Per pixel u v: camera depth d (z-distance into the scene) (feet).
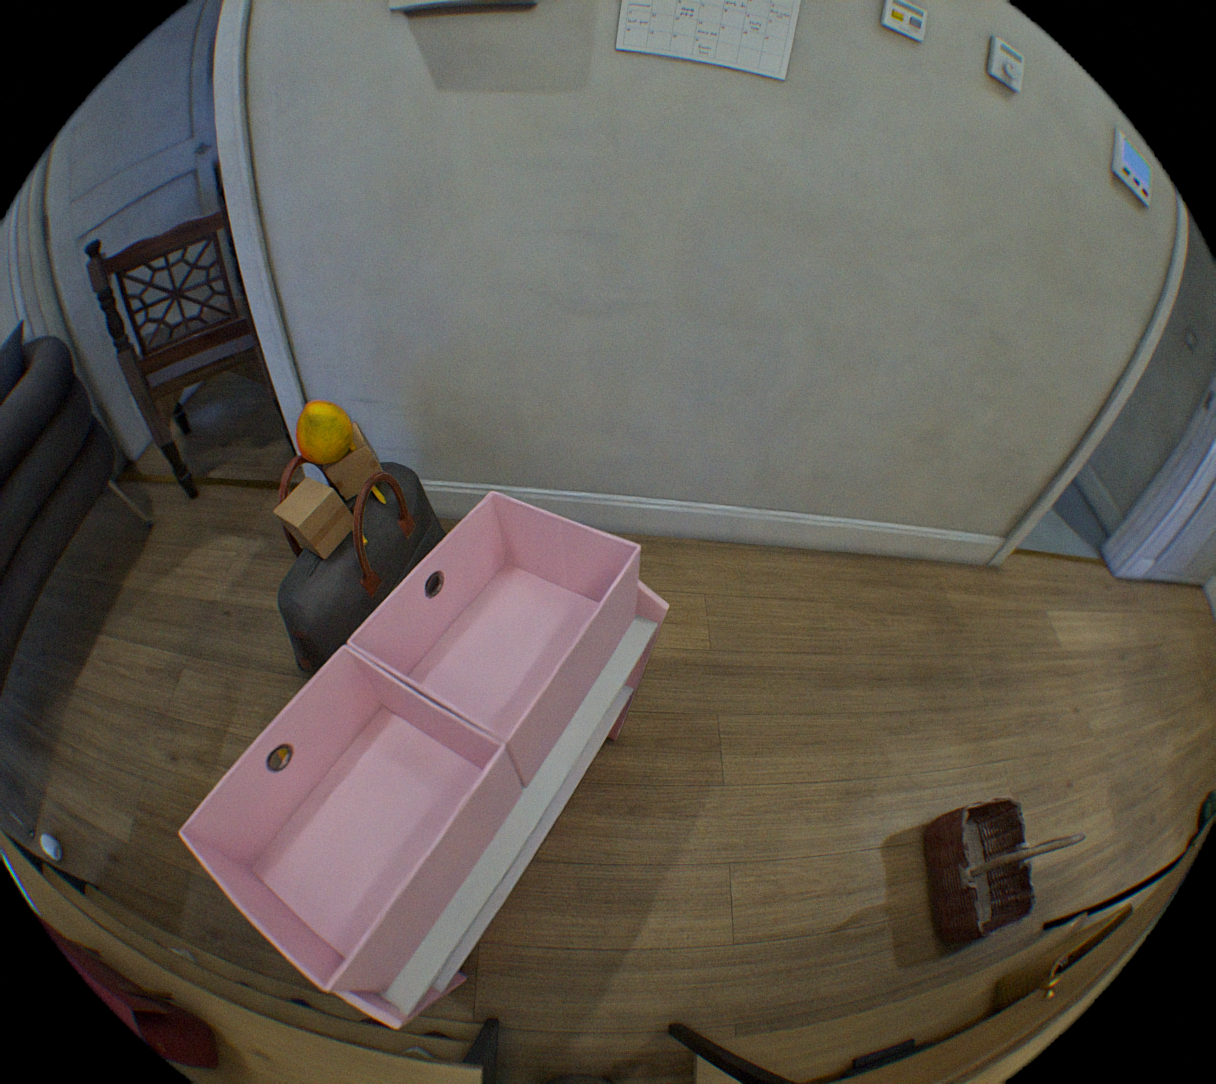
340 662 1.879
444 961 1.477
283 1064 1.139
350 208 2.859
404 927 1.348
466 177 2.765
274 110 2.246
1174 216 1.764
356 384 3.947
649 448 4.443
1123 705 4.230
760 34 2.010
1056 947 2.076
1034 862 3.153
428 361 3.806
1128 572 5.598
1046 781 3.676
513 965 2.707
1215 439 3.461
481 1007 2.490
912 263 3.022
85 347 3.869
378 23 1.924
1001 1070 0.486
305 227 2.922
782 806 3.568
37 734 2.834
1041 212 2.483
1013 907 2.694
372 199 2.828
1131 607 5.310
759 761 3.799
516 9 1.958
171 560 4.344
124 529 4.493
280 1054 1.173
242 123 2.222
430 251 3.138
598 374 3.898
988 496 4.688
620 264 3.226
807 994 2.630
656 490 4.818
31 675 3.165
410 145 2.578
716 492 4.816
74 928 1.091
